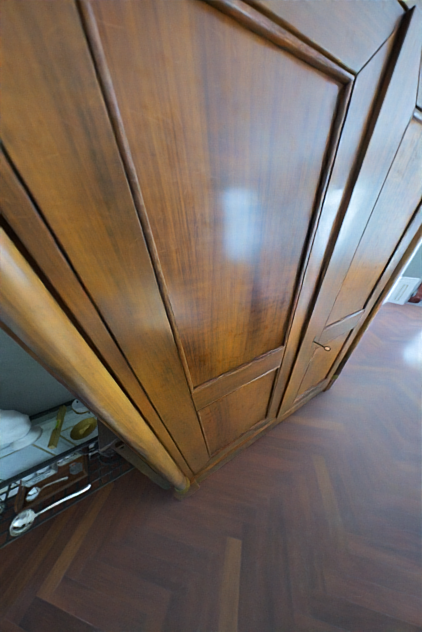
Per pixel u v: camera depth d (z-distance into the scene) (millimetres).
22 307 220
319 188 425
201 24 207
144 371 415
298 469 1174
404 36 317
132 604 773
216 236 351
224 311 471
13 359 782
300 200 415
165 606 765
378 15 289
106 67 183
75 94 180
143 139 230
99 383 336
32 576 852
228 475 1165
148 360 405
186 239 324
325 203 444
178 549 902
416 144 514
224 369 619
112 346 345
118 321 322
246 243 397
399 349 2227
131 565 865
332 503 1022
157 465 629
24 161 184
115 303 304
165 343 405
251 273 452
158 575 836
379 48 318
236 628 714
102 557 892
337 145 379
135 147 230
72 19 159
